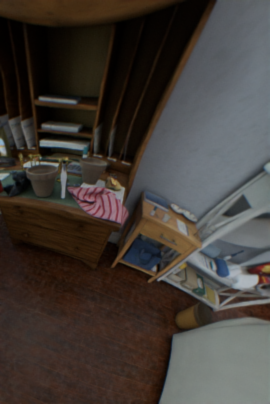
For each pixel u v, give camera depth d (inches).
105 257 48.02
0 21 15.68
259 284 26.38
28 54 14.32
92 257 40.37
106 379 34.59
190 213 25.38
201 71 15.23
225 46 14.61
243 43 14.51
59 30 15.74
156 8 11.44
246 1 13.82
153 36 14.48
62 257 47.73
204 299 39.82
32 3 12.84
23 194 16.68
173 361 30.90
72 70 16.56
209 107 16.19
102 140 20.36
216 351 18.89
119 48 14.96
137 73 15.46
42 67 16.22
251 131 16.90
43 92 17.16
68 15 12.44
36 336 38.51
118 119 17.58
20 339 38.17
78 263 46.92
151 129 13.38
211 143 17.65
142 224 26.69
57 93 17.93
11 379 34.48
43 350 37.23
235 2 13.86
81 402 32.62
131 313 40.93
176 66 13.52
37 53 15.27
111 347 37.51
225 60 14.89
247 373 14.73
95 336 38.58
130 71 13.79
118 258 40.77
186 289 41.00
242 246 26.64
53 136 21.17
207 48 14.71
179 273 41.75
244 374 14.88
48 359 36.43
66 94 17.71
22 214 33.79
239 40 14.46
